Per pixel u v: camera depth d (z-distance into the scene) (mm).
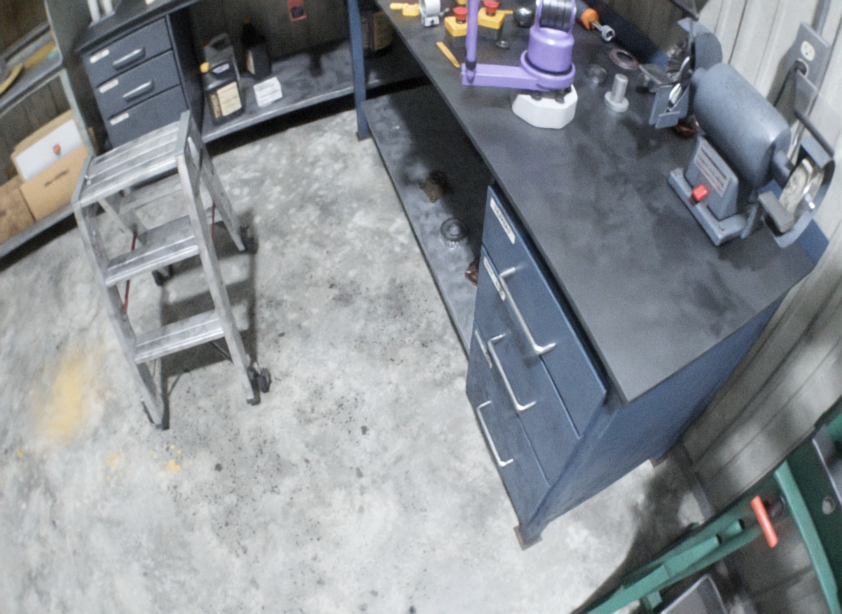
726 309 693
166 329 1388
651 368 635
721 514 762
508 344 1042
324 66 2443
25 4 1363
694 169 789
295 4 1853
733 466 1189
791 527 938
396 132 2082
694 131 962
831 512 448
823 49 572
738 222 772
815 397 841
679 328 672
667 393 838
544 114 914
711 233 770
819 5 572
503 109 970
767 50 765
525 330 839
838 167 665
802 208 604
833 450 447
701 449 1346
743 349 978
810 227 751
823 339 798
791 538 937
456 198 1847
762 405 1042
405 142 2041
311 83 2342
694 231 791
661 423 1032
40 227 1843
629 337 664
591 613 1087
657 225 794
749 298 707
